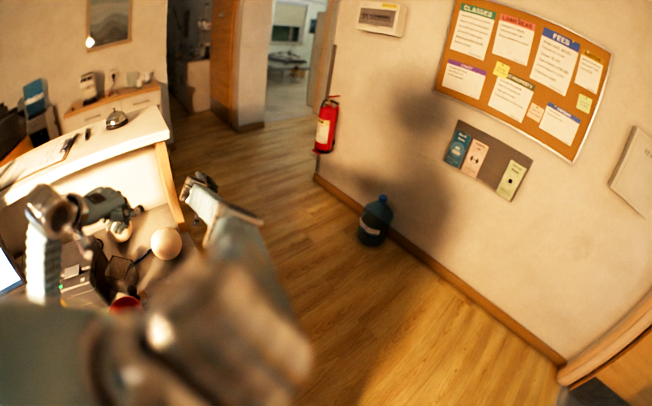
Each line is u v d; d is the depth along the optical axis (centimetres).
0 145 41.9
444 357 122.9
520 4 77.0
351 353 122.0
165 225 77.5
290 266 164.4
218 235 25.4
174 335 8.8
